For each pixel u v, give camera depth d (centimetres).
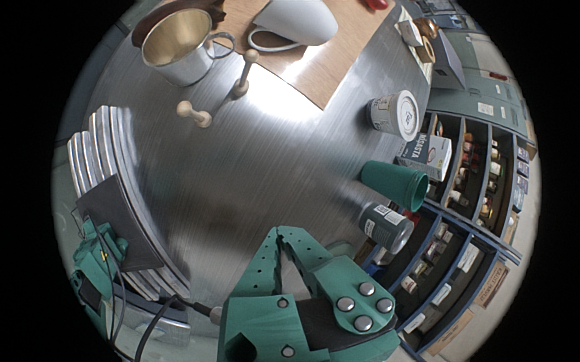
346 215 34.2
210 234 22.7
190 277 23.3
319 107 22.9
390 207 137.5
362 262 136.5
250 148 21.2
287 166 24.4
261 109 19.8
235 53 15.0
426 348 34.4
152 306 17.6
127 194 13.2
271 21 10.7
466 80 64.6
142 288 15.0
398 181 22.6
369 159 31.5
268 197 24.9
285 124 22.0
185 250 21.5
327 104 23.4
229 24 12.1
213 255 24.1
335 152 27.2
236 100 18.0
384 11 18.0
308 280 6.8
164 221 18.5
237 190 22.4
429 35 19.6
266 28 12.4
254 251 27.3
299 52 18.1
